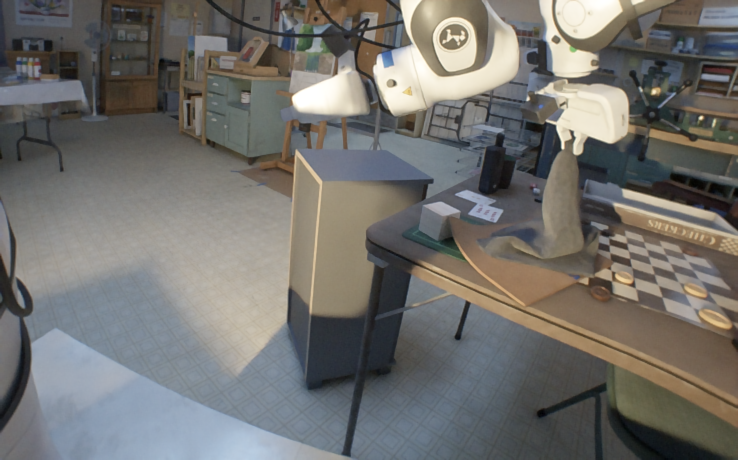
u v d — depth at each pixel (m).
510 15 4.461
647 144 1.734
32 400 0.231
